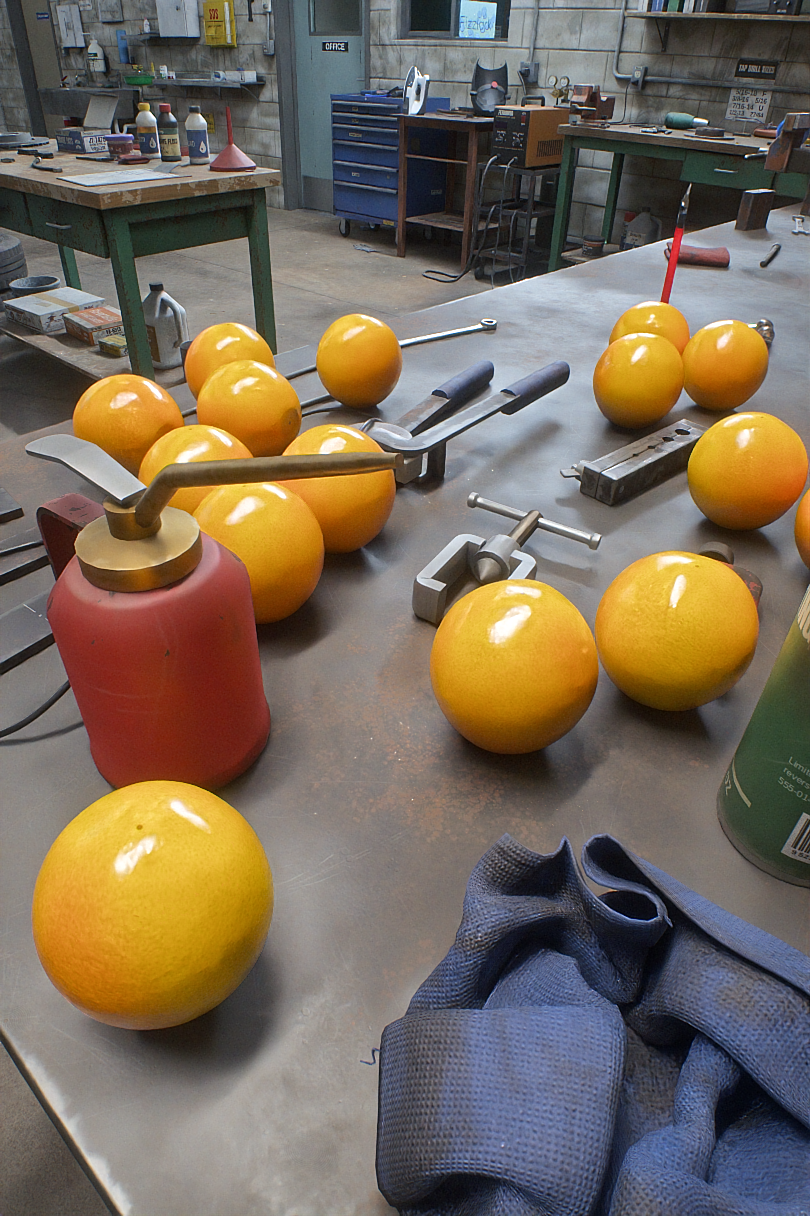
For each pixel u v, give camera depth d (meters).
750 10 3.424
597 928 0.235
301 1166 0.219
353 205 5.233
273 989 0.263
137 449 0.513
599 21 4.053
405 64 4.989
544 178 4.445
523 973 0.245
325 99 5.760
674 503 0.550
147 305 2.534
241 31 5.821
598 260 1.181
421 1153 0.189
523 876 0.248
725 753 0.356
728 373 0.644
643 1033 0.244
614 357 0.613
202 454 0.433
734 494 0.480
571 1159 0.177
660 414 0.624
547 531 0.514
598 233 4.628
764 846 0.297
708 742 0.361
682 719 0.374
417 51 4.884
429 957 0.273
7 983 0.260
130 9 6.569
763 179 3.296
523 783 0.339
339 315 3.914
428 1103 0.199
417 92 4.443
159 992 0.211
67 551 0.340
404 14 4.920
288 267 4.736
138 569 0.271
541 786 0.338
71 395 2.989
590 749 0.357
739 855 0.310
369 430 0.568
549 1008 0.214
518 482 0.570
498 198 4.985
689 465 0.509
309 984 0.264
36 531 0.489
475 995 0.234
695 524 0.527
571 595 0.456
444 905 0.290
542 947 0.252
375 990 0.263
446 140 4.983
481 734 0.322
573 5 4.103
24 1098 0.998
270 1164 0.219
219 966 0.219
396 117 4.668
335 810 0.325
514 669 0.304
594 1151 0.180
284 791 0.333
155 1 6.310
